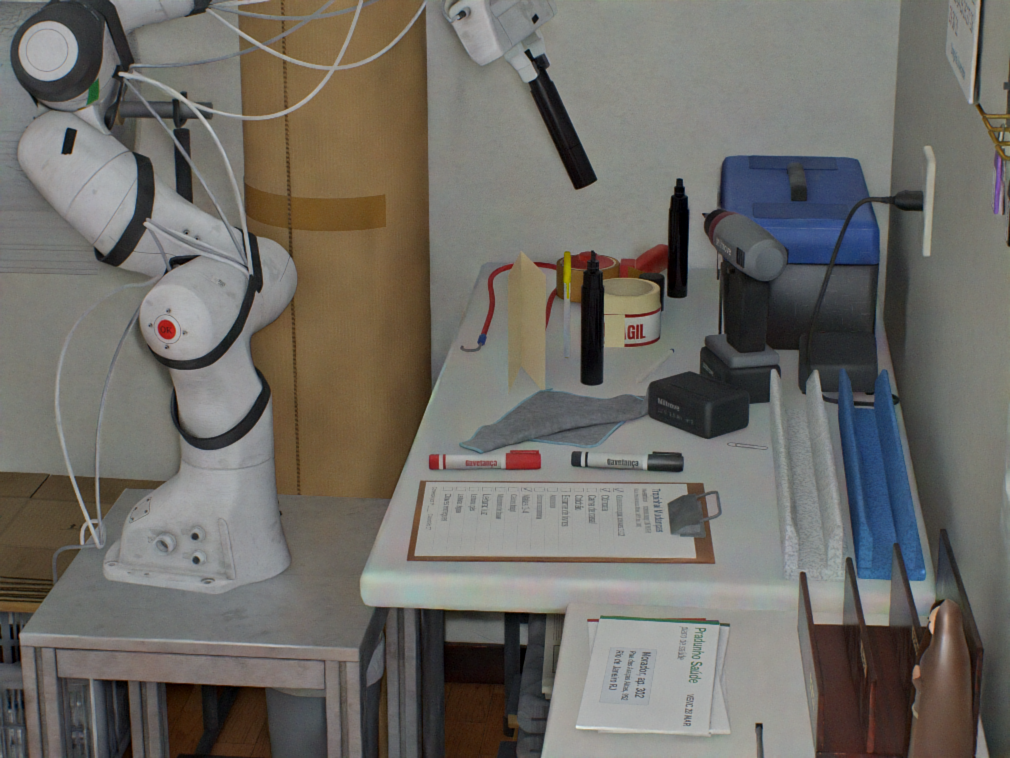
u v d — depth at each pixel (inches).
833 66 133.97
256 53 126.23
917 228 116.52
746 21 133.61
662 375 117.14
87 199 102.76
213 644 100.18
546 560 94.26
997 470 80.88
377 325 130.05
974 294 89.76
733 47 134.17
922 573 92.21
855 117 134.82
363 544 110.55
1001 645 78.36
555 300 129.77
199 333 99.81
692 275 134.55
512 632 139.44
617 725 74.54
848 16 132.95
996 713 79.17
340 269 128.38
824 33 133.40
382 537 96.92
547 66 106.21
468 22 101.93
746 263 109.04
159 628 101.52
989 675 81.44
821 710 72.63
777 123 135.38
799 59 134.03
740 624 83.01
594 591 92.58
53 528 136.69
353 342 129.86
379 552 95.35
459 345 121.93
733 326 112.55
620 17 134.23
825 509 94.57
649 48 134.66
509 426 108.13
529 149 137.32
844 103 134.61
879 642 80.82
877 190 136.11
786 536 91.81
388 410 132.05
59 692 102.12
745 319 111.43
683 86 135.20
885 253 137.30
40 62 100.81
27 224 141.91
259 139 127.81
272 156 127.38
